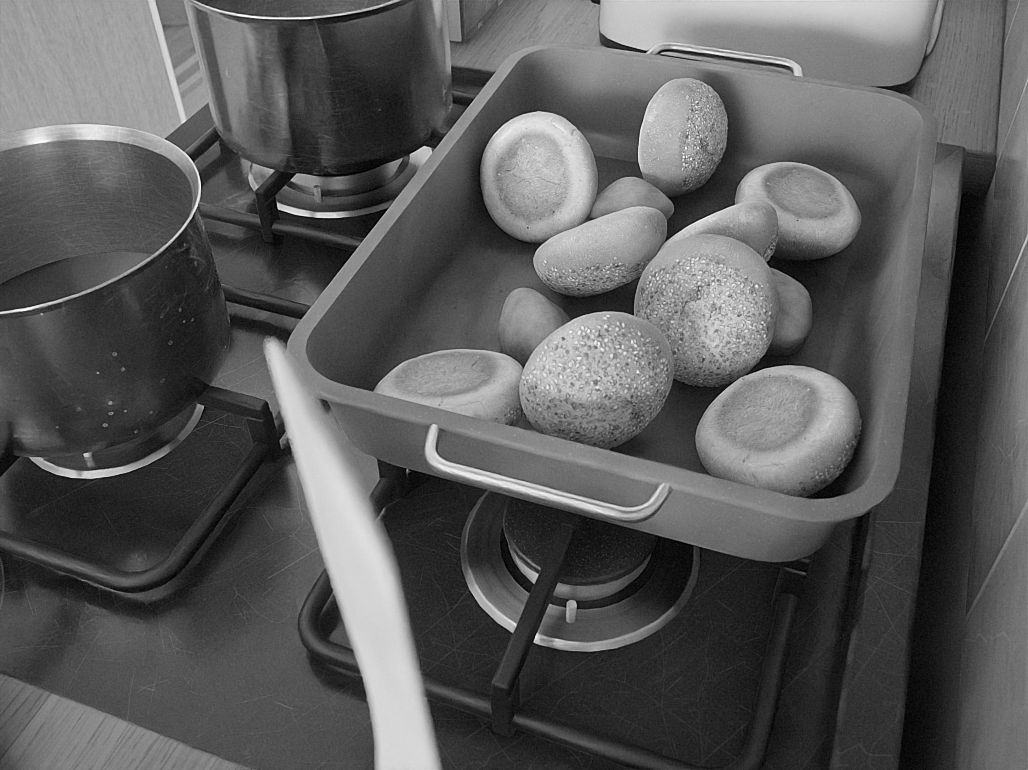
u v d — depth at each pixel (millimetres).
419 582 492
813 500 388
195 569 498
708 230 517
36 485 539
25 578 496
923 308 590
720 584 489
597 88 675
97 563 482
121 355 469
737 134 660
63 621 478
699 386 525
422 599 484
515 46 883
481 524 513
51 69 1287
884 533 473
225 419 573
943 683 489
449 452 450
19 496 533
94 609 482
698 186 638
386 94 651
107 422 487
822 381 455
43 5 1240
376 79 640
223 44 627
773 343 517
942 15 919
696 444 473
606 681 452
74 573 481
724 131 628
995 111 794
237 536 513
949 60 856
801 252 569
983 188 768
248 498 531
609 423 455
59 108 1320
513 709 418
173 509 526
